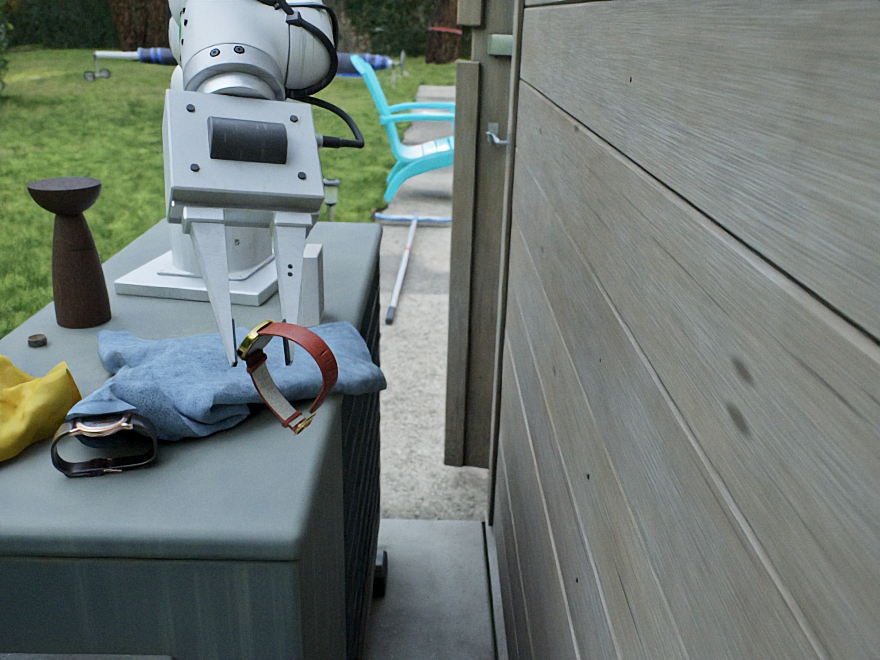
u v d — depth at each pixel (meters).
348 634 1.097
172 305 1.038
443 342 2.850
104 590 0.615
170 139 0.558
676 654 0.484
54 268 0.936
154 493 0.635
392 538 1.762
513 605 1.353
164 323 0.978
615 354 0.654
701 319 0.448
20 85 11.052
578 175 0.837
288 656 0.640
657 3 0.554
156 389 0.680
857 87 0.290
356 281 1.152
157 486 0.645
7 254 3.598
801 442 0.325
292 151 0.592
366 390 0.874
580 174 0.826
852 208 0.291
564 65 0.947
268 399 0.549
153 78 12.797
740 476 0.388
